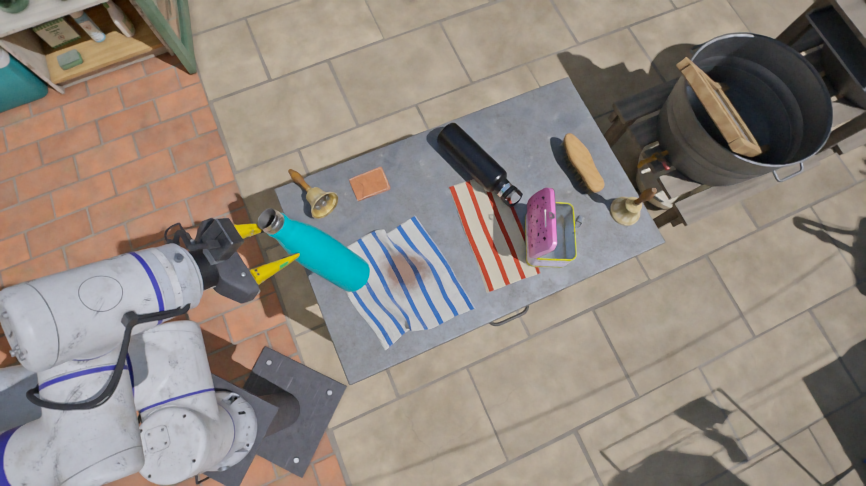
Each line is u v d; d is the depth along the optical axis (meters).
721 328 1.997
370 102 2.238
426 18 2.374
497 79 2.290
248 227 0.727
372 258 1.193
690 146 1.527
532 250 1.099
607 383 1.922
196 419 0.987
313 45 2.313
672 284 2.042
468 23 2.375
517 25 2.379
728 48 1.583
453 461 1.828
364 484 1.797
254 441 1.236
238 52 2.293
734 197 1.659
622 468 1.837
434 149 1.280
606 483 1.821
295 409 1.782
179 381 1.023
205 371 1.084
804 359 1.970
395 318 1.151
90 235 2.030
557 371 1.930
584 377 1.926
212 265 0.639
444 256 1.201
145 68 2.254
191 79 2.244
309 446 1.815
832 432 1.892
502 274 1.190
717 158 1.472
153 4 1.871
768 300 2.033
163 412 0.985
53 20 2.045
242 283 0.658
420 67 2.297
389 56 2.309
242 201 2.088
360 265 0.877
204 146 2.153
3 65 1.955
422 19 2.372
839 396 1.932
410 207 1.233
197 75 2.251
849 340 1.996
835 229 2.132
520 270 1.194
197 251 0.641
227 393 1.235
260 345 1.924
